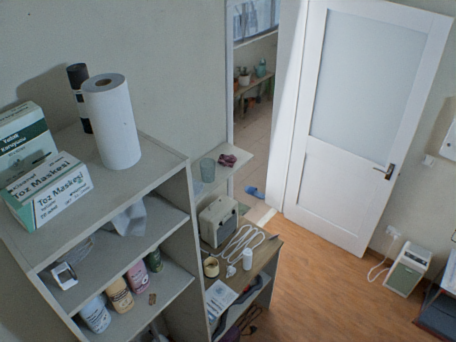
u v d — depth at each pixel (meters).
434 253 2.455
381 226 2.698
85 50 0.981
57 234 0.694
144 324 1.148
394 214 2.547
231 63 1.588
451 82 1.770
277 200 3.308
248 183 3.702
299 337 2.370
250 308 2.561
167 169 0.863
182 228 1.136
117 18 1.019
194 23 1.300
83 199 0.778
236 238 1.993
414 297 2.572
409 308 2.498
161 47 1.223
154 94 1.302
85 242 0.911
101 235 0.977
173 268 1.337
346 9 1.859
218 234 1.859
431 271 2.559
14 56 0.811
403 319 2.428
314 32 2.079
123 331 1.123
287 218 3.279
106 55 1.051
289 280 2.760
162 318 2.136
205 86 1.531
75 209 0.753
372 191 2.465
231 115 1.784
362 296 2.613
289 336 2.379
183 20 1.247
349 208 2.707
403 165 2.280
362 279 2.739
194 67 1.417
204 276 1.791
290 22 2.199
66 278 0.857
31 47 0.839
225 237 1.954
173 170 0.869
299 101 2.515
